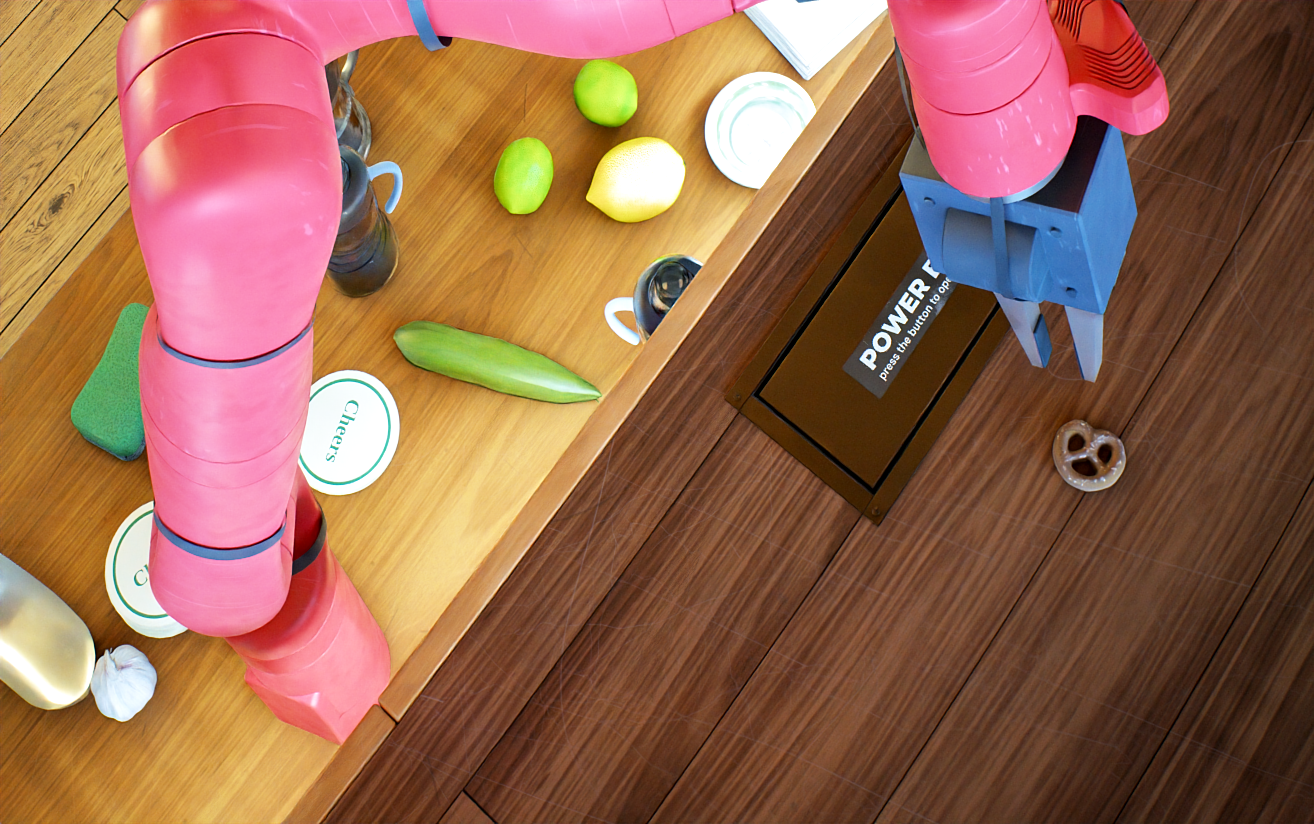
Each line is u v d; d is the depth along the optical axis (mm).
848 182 1156
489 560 1085
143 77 742
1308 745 940
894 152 1159
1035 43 773
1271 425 1028
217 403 856
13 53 2739
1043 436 1054
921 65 783
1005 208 841
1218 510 1012
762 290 1133
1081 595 1006
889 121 1170
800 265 1136
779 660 1024
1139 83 794
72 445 1498
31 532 1468
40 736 1385
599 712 1030
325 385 1478
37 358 1543
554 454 1417
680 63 1559
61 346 1544
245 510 968
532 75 1581
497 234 1516
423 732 1044
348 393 1471
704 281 1143
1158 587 999
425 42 759
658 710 1024
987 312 1095
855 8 1523
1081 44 821
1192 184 1108
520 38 742
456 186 1544
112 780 1359
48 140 2652
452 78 1595
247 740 1355
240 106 723
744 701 1017
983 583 1021
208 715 1370
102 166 2612
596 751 1020
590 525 1084
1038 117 793
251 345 810
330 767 1044
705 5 721
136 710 1359
